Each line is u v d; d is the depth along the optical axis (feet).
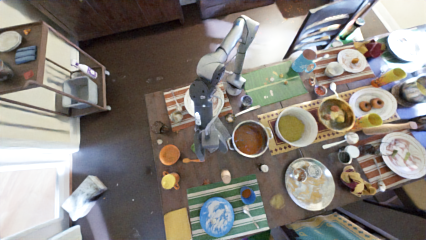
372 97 2.883
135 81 5.882
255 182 2.505
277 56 6.118
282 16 6.702
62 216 4.373
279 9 6.819
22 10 4.602
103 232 4.473
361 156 2.600
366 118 2.384
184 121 2.817
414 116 2.791
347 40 4.422
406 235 4.354
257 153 2.362
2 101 3.587
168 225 2.312
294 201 2.355
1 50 3.417
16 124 3.728
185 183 2.520
